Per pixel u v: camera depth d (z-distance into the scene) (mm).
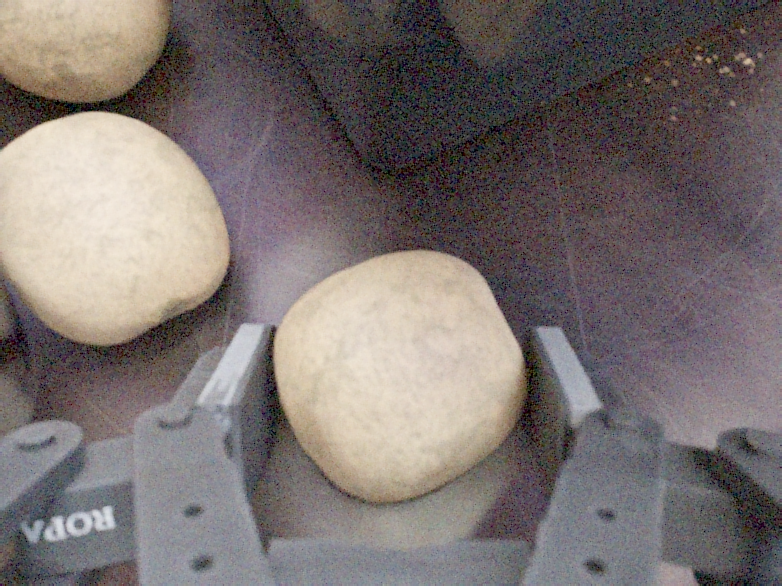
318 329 128
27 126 190
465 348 128
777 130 195
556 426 119
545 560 72
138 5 169
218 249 154
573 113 196
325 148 189
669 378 166
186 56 201
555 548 73
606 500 81
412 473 126
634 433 105
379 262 138
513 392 133
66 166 138
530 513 153
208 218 151
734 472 98
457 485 155
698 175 189
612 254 178
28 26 161
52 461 96
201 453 98
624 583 69
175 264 144
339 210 182
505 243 179
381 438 123
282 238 178
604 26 101
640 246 180
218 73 199
